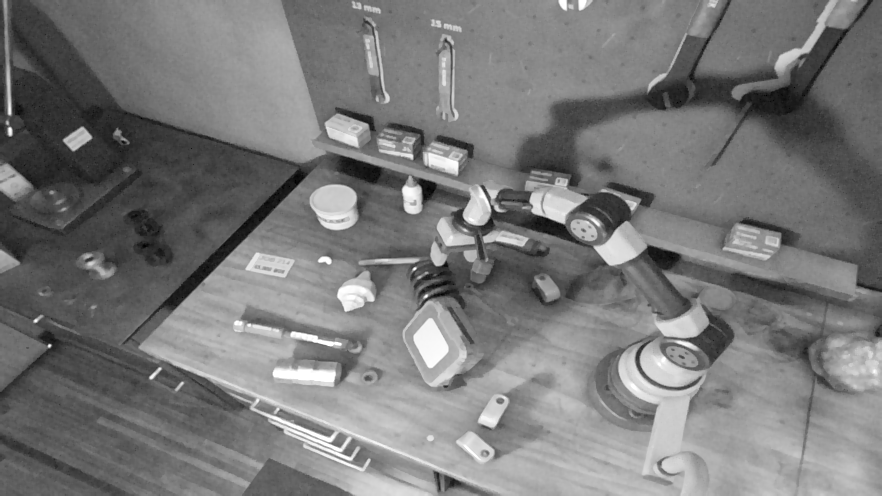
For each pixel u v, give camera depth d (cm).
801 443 95.0
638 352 86.4
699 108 84.6
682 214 106.5
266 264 115.8
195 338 105.4
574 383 101.0
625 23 77.3
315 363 97.4
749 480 91.2
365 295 107.3
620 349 100.3
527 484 90.3
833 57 70.7
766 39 71.9
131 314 119.4
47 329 173.0
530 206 73.6
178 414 185.5
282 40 109.8
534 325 108.2
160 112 153.6
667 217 106.8
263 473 174.2
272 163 147.7
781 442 95.0
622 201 68.0
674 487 90.3
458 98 102.2
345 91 112.6
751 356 104.8
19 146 159.1
